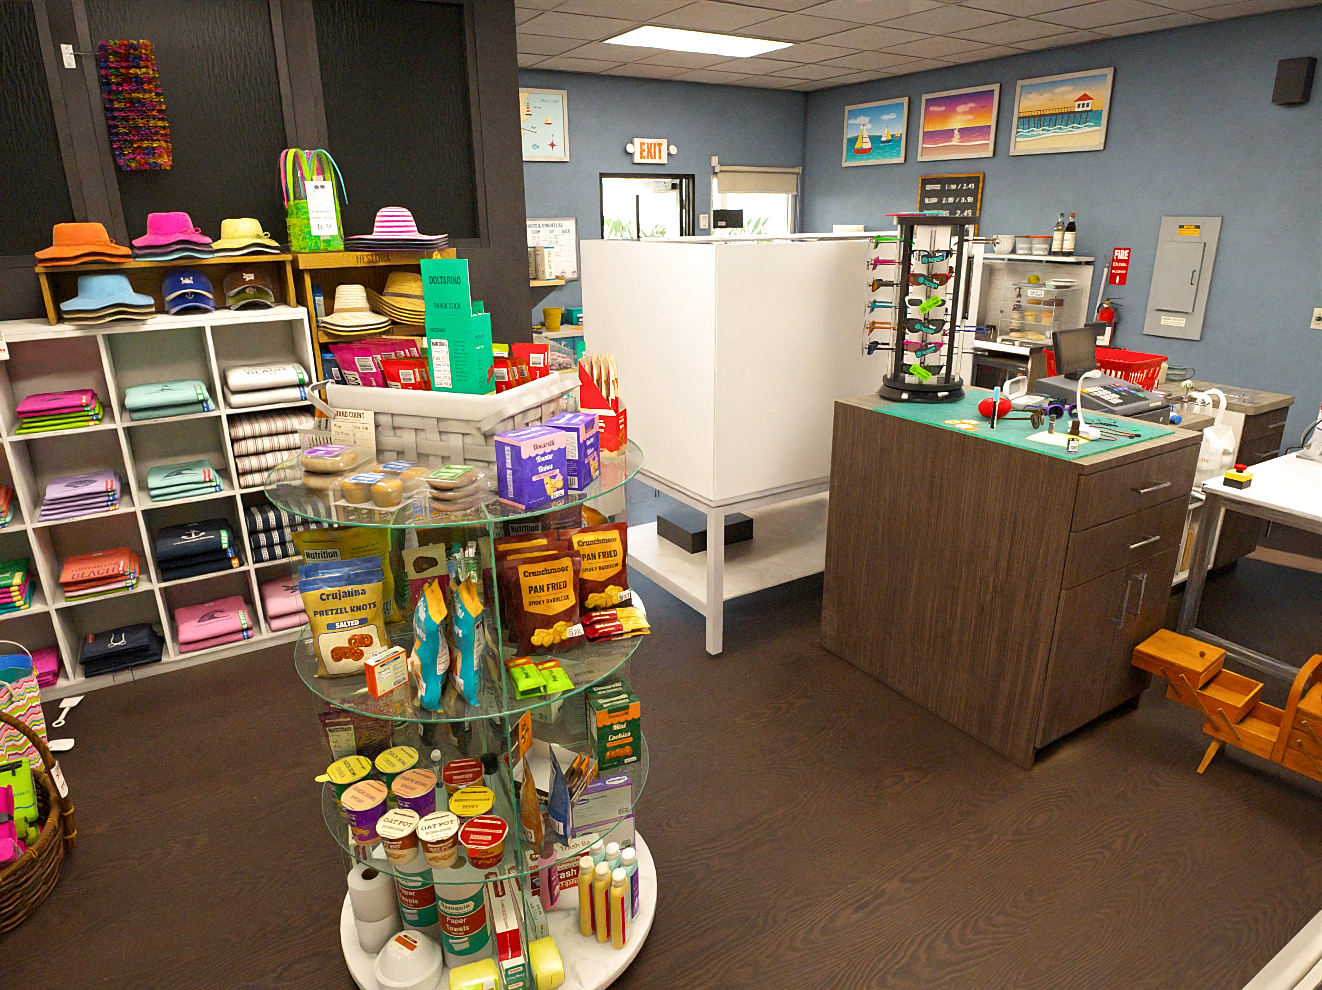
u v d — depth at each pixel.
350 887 1.911
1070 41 5.343
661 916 2.171
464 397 1.528
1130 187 5.273
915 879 2.278
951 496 2.782
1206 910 2.143
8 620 3.336
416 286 3.497
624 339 3.549
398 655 1.629
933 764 2.758
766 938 2.098
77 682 3.196
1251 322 4.818
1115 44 5.175
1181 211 5.036
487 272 4.019
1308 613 3.733
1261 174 4.627
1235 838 2.391
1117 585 2.635
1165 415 3.278
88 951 2.059
